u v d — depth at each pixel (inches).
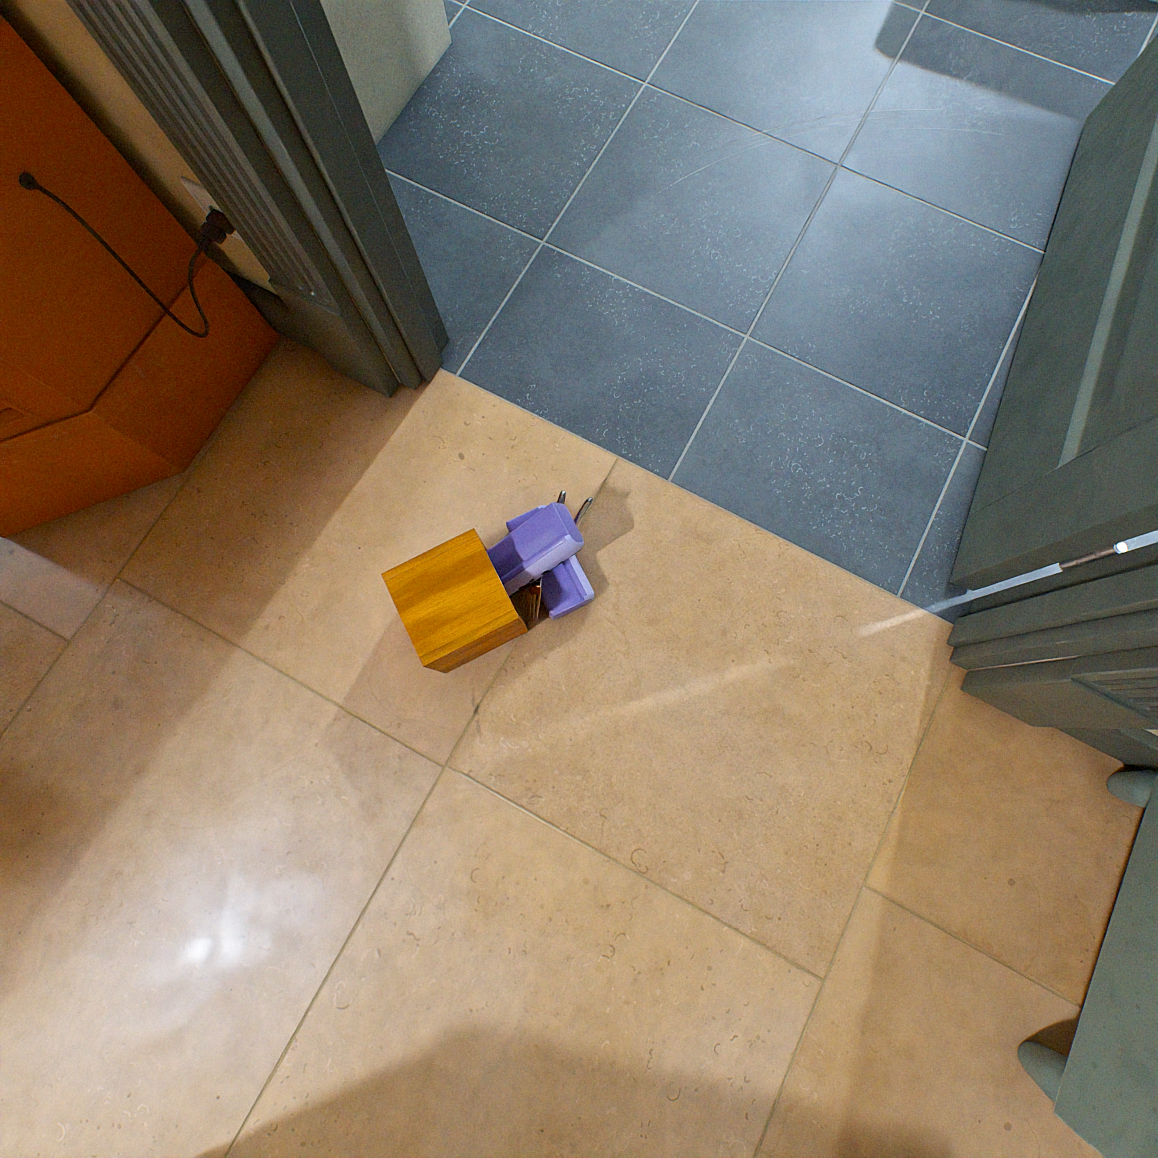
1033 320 42.90
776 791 37.81
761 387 43.55
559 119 48.54
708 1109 34.27
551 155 47.81
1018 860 36.93
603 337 44.42
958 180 47.20
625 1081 34.56
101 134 29.37
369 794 37.84
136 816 37.61
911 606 40.21
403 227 33.85
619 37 50.25
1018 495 35.93
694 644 39.73
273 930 36.24
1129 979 30.32
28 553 41.15
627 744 38.43
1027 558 33.51
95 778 38.09
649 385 43.60
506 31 50.41
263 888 36.73
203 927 36.29
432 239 46.23
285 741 38.52
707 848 37.13
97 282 32.21
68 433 35.32
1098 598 28.07
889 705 38.88
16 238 28.31
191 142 26.18
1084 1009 31.67
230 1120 34.26
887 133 48.15
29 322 30.31
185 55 21.31
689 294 45.15
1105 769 38.02
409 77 47.79
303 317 37.34
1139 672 26.45
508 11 50.85
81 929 36.31
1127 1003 29.90
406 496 41.91
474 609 34.68
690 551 41.03
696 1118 34.18
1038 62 49.50
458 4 51.01
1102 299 35.41
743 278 45.43
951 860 36.94
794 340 44.33
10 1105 34.52
